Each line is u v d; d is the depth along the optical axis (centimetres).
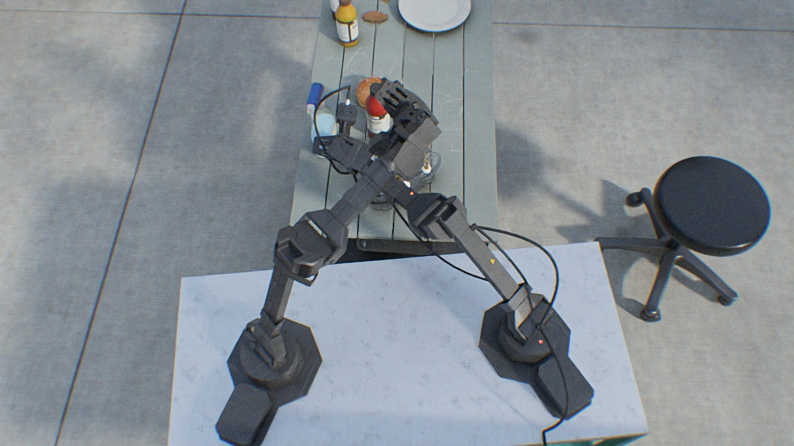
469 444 132.6
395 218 159.3
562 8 279.5
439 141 170.5
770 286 215.2
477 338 143.6
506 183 236.2
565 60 264.9
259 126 250.3
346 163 139.4
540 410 135.8
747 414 195.0
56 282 219.0
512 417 135.1
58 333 210.1
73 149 246.0
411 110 115.5
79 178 239.5
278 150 244.6
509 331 135.8
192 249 224.5
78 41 273.4
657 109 252.0
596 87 257.8
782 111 250.8
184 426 135.0
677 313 211.0
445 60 184.4
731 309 211.4
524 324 130.5
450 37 188.7
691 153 241.7
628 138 245.4
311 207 161.1
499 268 128.6
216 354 142.5
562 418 123.1
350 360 141.5
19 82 262.6
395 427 134.4
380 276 151.2
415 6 193.3
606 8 279.2
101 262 222.5
